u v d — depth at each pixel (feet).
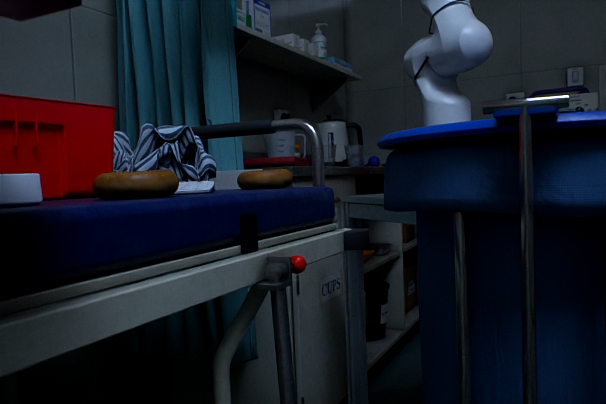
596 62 8.071
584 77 8.156
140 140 2.980
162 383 5.386
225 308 4.199
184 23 4.232
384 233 7.806
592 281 1.953
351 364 4.441
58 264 1.511
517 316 2.051
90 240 1.612
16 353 1.322
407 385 6.610
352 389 4.451
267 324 4.771
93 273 1.641
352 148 8.975
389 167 2.467
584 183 1.794
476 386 2.173
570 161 1.809
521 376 2.056
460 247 2.047
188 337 4.372
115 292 1.629
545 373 2.019
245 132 3.666
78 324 1.489
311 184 4.933
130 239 1.758
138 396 5.088
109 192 2.005
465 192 1.980
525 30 8.483
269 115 7.358
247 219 2.383
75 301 1.523
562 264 1.971
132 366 5.023
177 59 4.290
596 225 1.942
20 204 1.636
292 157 4.908
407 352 7.832
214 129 3.770
